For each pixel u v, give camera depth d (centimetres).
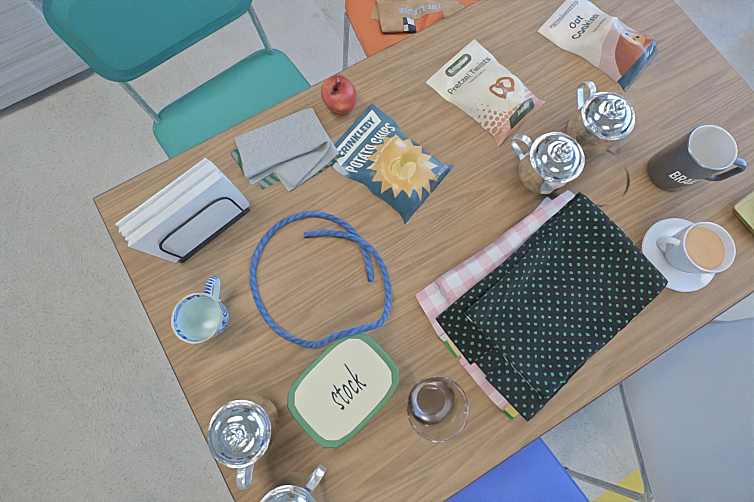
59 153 149.6
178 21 85.3
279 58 106.7
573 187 69.8
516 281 61.9
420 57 75.0
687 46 76.1
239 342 63.7
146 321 136.8
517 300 62.8
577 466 128.3
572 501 84.4
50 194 146.1
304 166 68.9
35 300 138.0
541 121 72.4
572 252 64.4
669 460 86.5
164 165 70.0
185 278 65.8
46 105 153.7
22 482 125.9
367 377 56.8
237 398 61.9
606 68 74.0
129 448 128.3
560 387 60.2
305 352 63.5
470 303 62.9
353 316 64.8
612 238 63.1
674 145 64.3
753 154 71.4
